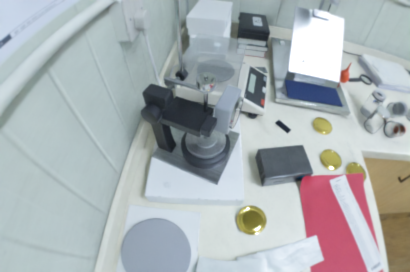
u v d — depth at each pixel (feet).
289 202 1.547
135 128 1.690
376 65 2.684
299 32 2.122
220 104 1.152
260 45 2.589
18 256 0.514
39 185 0.665
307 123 2.049
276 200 1.556
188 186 1.446
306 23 2.097
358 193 1.581
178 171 1.512
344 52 3.100
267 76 2.286
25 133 0.586
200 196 1.407
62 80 0.760
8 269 0.456
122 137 1.455
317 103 2.100
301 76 2.312
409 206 3.814
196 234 1.349
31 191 0.619
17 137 0.549
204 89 1.064
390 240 3.851
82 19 0.733
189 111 1.269
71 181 0.884
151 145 1.807
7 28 0.429
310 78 2.306
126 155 1.550
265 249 1.331
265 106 1.999
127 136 1.543
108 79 1.161
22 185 0.574
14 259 0.492
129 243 1.240
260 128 1.978
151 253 1.215
